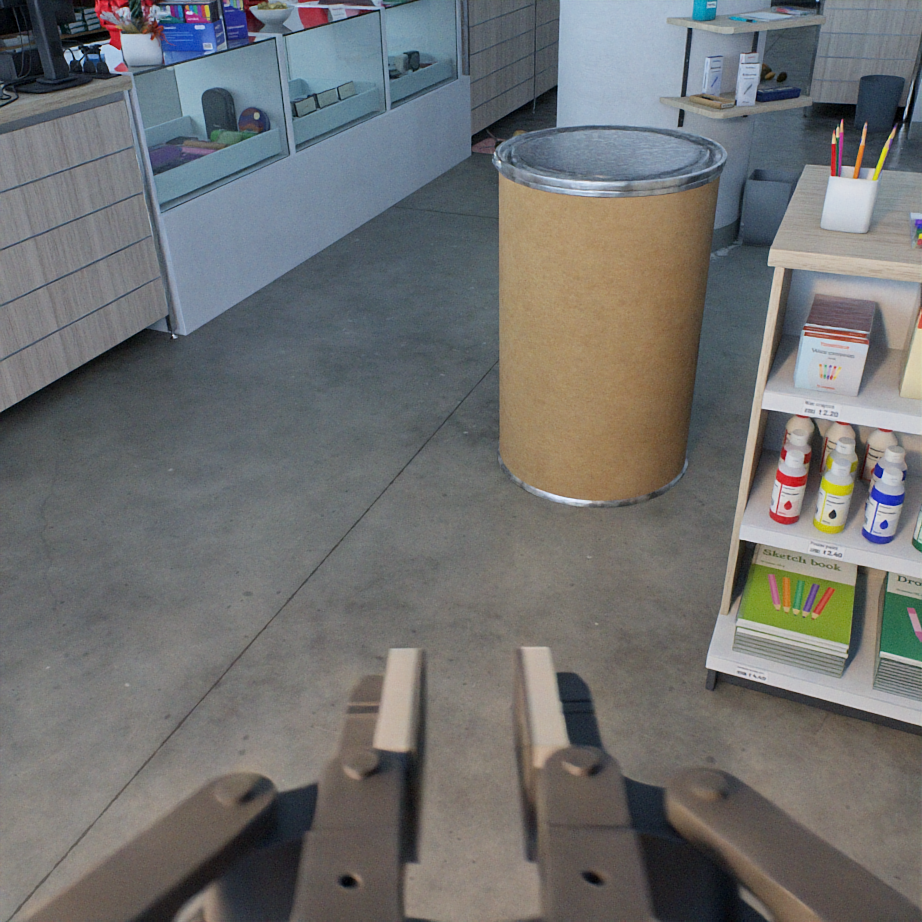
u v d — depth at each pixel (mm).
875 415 1670
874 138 6006
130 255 3313
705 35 3780
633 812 142
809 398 1704
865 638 1966
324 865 117
